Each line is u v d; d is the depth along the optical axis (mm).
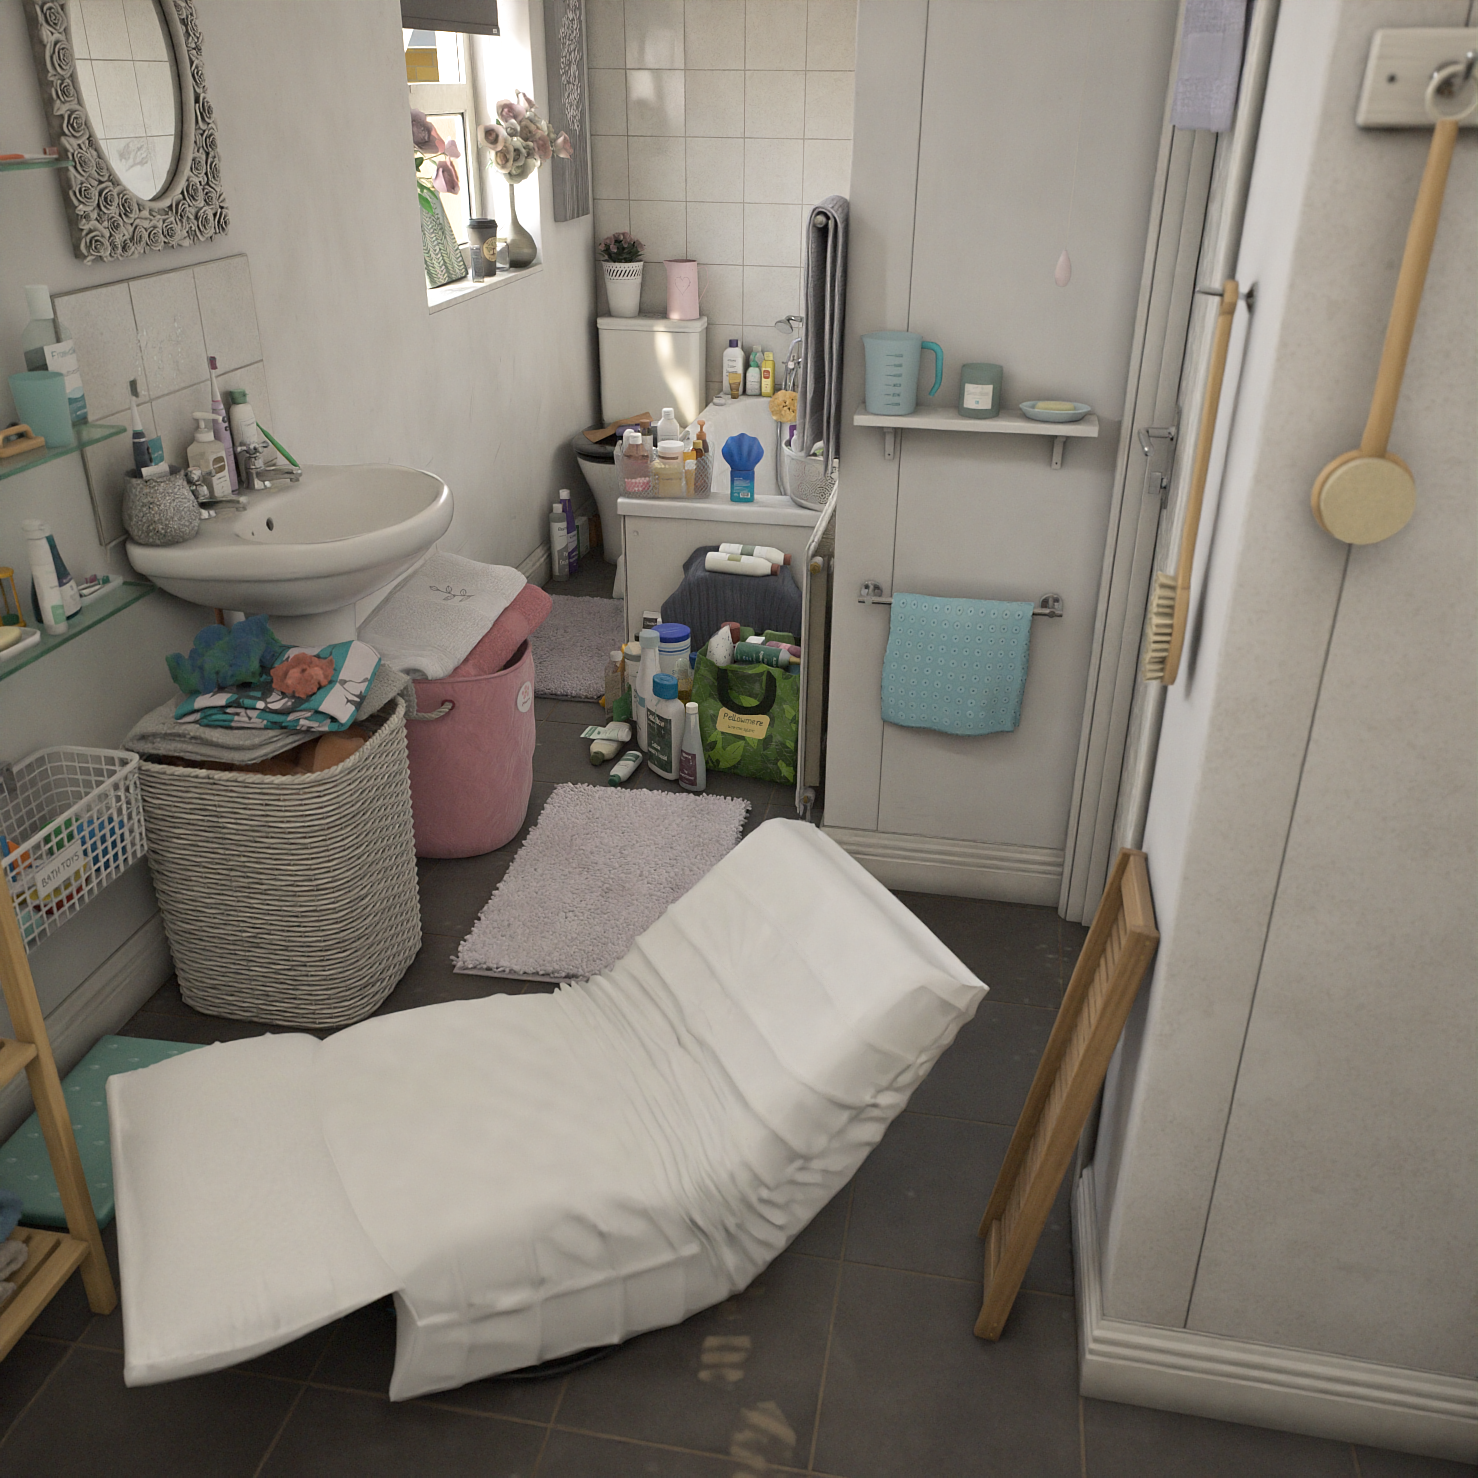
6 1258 1730
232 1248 1509
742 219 4715
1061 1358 1824
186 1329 1445
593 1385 1780
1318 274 1170
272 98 2689
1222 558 1358
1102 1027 1595
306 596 2361
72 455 2195
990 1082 2320
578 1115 1782
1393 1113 1518
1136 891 1608
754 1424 1731
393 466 2727
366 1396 1764
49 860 1960
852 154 2283
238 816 2232
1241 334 1370
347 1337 1845
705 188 4694
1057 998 2534
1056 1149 1685
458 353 3714
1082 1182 1988
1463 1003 1444
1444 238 1141
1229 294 1304
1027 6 2144
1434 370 1185
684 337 4747
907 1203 2070
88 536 2251
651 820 3084
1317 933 1440
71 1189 1777
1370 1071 1501
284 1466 1676
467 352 3776
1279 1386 1706
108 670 2333
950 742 2715
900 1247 1992
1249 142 1385
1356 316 1178
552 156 4315
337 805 2248
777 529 3613
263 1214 1550
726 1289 1807
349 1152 1666
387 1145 1678
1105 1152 1847
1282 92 1277
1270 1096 1539
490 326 3929
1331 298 1176
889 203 2304
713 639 3277
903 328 2388
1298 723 1345
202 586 2333
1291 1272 1641
